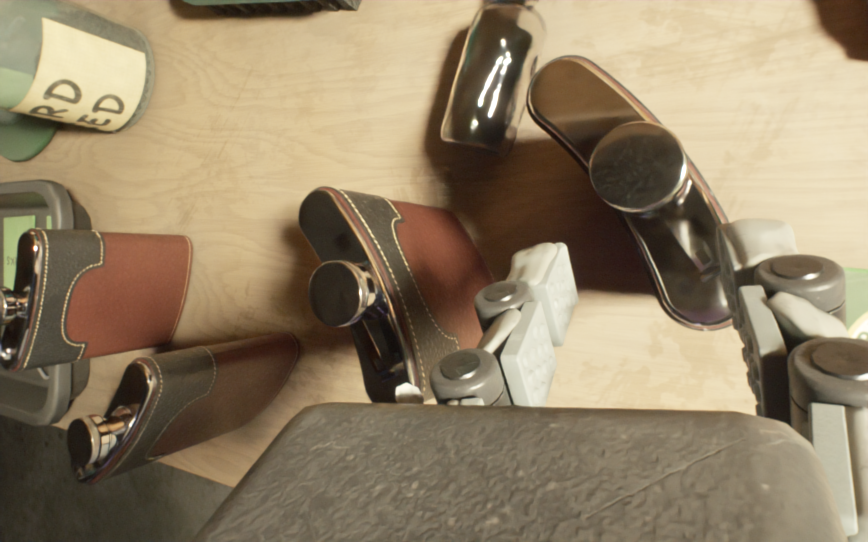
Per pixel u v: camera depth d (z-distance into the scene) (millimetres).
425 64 315
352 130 342
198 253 414
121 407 273
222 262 400
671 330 251
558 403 277
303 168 362
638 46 258
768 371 77
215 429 343
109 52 402
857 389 64
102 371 477
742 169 237
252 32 386
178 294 409
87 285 346
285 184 370
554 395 278
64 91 386
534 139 283
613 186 141
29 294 319
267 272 378
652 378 255
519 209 287
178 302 412
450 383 91
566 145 166
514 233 288
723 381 240
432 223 265
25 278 321
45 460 2153
